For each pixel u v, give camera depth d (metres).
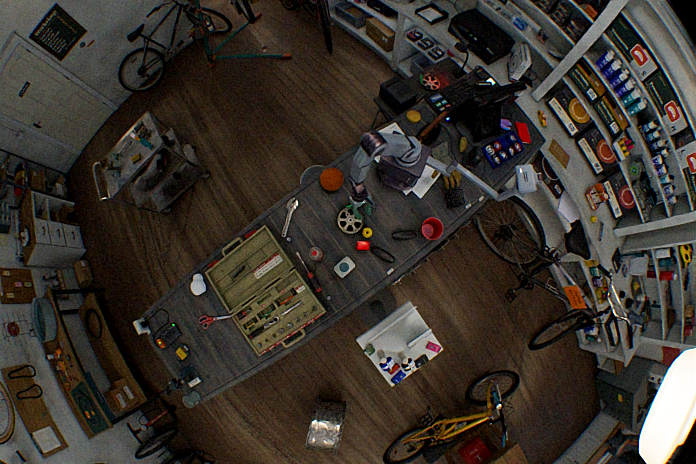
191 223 2.385
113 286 2.436
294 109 2.398
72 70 1.730
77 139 2.573
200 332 1.353
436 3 1.518
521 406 1.787
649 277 0.901
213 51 2.475
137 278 2.401
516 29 1.040
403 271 1.273
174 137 1.971
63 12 1.008
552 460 1.532
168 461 1.919
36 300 1.484
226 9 2.767
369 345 1.022
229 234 2.324
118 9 1.565
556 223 1.879
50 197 2.209
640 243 0.896
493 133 1.270
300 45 2.501
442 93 1.330
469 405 1.885
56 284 2.113
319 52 2.459
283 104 2.420
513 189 0.803
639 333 0.955
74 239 2.395
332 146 2.309
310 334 1.287
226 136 2.450
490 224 2.067
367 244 1.214
